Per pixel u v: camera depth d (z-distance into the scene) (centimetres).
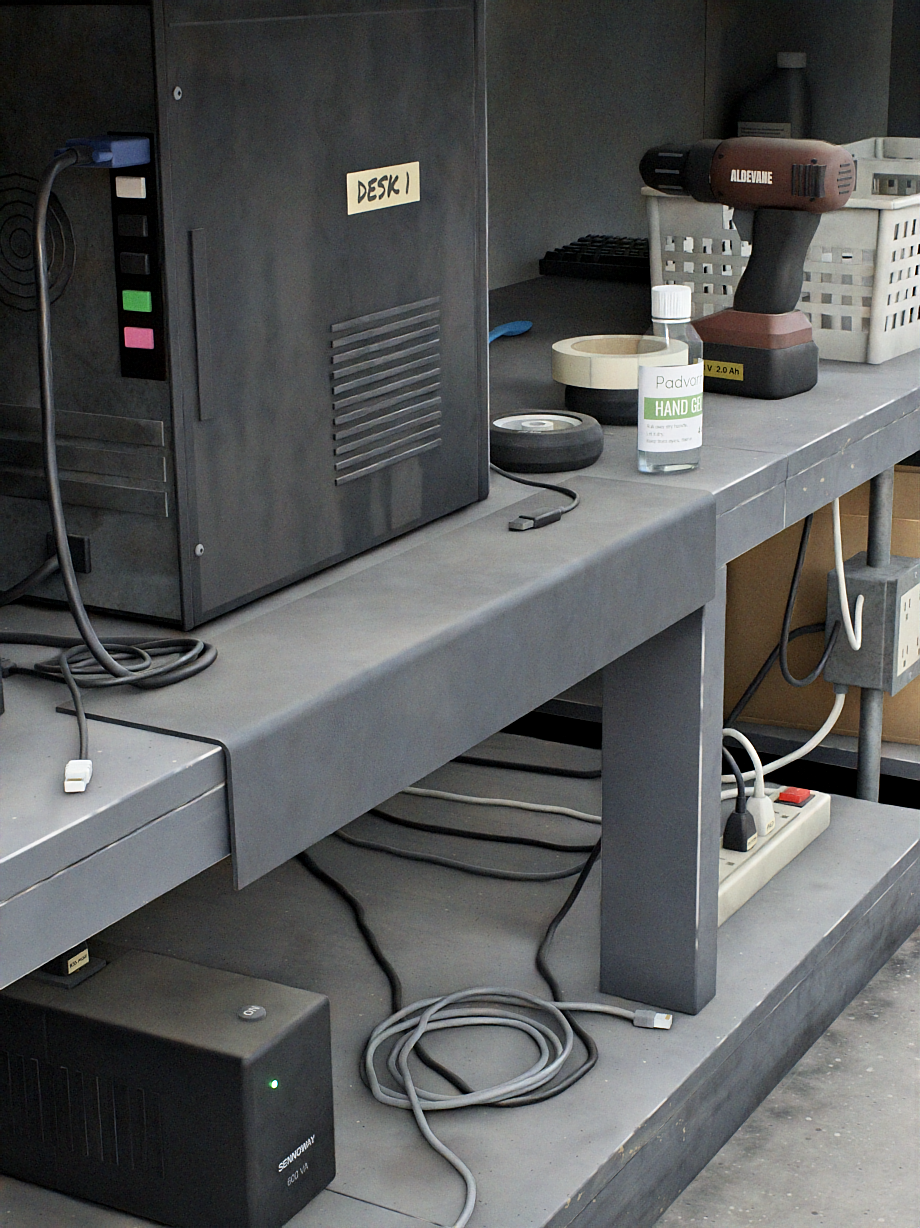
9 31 118.8
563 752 222.2
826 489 175.3
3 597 125.7
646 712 162.1
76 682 112.8
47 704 113.3
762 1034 171.0
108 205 118.7
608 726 164.1
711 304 221.3
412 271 139.4
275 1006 139.2
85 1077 139.5
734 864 186.2
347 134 130.7
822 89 338.5
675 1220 157.5
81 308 121.4
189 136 117.2
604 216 280.5
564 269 257.0
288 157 125.6
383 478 139.7
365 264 134.4
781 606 225.0
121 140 113.7
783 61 300.1
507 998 169.1
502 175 256.4
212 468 123.2
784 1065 176.5
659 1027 165.2
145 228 117.4
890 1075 177.3
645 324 224.5
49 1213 142.1
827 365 201.6
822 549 221.6
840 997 186.6
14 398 125.6
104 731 109.3
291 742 111.4
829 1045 182.2
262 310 125.4
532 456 160.7
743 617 227.2
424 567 136.4
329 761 114.8
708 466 163.2
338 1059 161.4
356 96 131.0
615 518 147.5
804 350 187.8
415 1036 161.1
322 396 132.2
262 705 111.9
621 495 153.6
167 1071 135.9
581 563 137.9
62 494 125.5
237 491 125.6
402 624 125.0
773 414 180.9
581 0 267.2
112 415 122.4
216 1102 134.6
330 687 114.8
